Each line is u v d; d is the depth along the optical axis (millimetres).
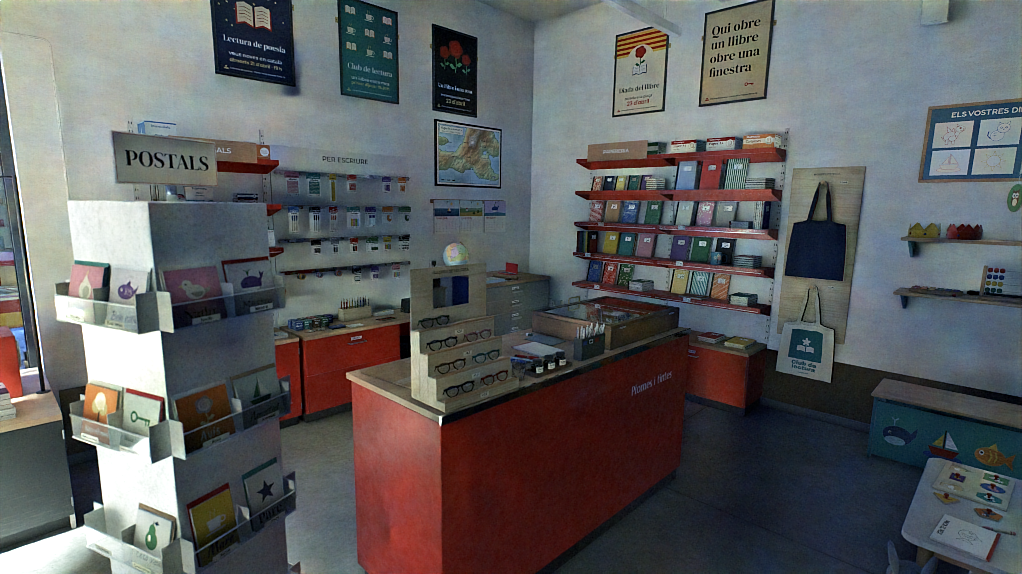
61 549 2404
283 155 3814
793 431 3783
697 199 4465
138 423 1217
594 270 5242
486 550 1935
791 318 4040
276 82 3714
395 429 1895
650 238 4745
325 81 3987
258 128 3685
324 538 2509
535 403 2035
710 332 4384
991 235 3209
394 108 4442
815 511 2790
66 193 2990
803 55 3812
